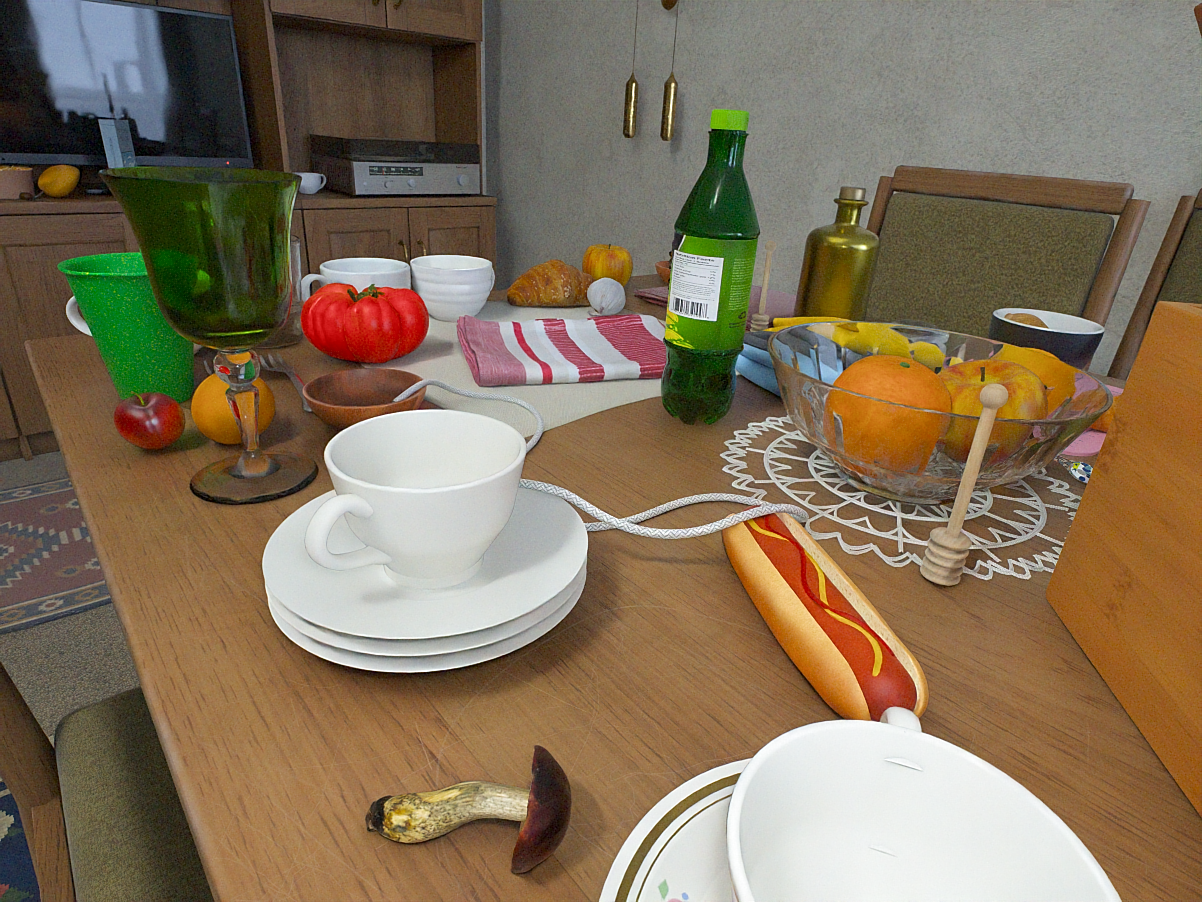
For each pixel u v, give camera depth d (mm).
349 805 239
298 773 249
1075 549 350
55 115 1993
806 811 198
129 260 542
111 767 577
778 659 318
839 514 446
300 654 303
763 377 655
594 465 491
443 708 280
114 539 374
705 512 439
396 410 512
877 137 1790
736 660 316
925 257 1108
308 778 247
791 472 499
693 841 215
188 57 2141
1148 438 304
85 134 2050
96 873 500
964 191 1063
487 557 337
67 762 584
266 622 321
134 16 2028
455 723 274
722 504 450
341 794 242
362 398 561
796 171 1985
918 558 401
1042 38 1479
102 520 391
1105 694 310
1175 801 260
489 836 231
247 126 2304
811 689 302
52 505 1836
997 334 689
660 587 363
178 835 527
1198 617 264
